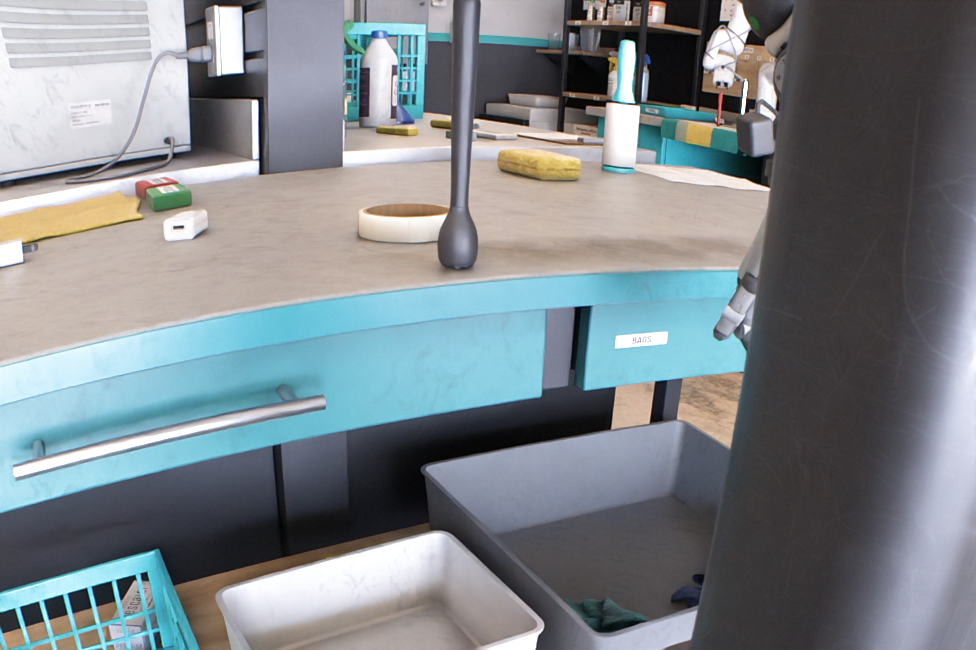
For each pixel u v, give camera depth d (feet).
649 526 5.419
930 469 0.620
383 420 2.311
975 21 0.442
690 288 2.350
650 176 4.125
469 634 4.464
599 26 11.038
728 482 0.834
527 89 13.418
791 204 0.633
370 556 4.308
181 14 3.687
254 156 3.832
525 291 2.122
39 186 3.688
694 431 5.433
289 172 3.807
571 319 2.475
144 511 4.715
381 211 2.512
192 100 4.709
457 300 2.052
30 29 3.424
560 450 5.185
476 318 2.259
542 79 13.403
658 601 4.775
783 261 0.666
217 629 4.446
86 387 1.859
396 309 1.992
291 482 4.944
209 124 4.447
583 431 5.908
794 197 0.627
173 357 1.798
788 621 0.790
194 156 4.221
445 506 4.665
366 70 5.201
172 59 3.807
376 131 5.023
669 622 3.811
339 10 3.448
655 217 2.992
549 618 3.992
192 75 4.787
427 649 4.367
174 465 2.091
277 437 2.190
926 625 0.709
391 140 4.578
